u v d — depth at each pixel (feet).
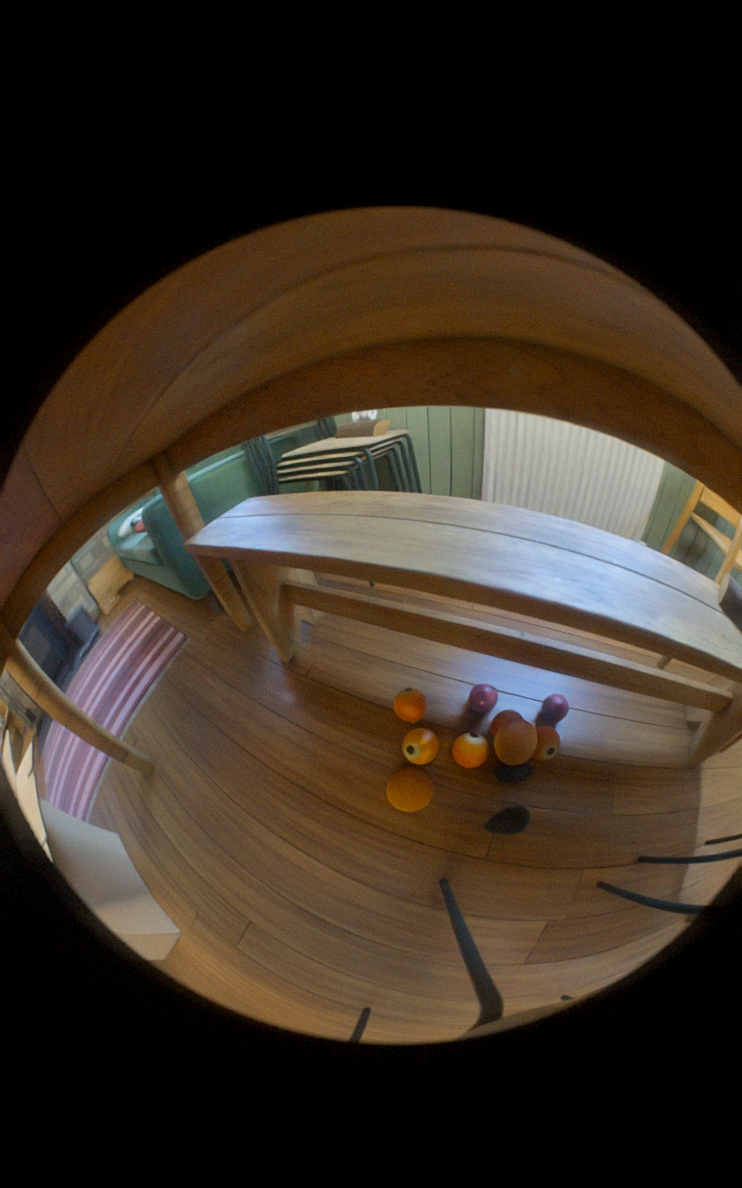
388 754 1.891
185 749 1.876
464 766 1.646
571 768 1.582
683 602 0.758
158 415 0.448
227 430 1.039
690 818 0.732
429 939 0.806
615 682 1.440
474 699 1.955
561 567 0.969
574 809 1.342
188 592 2.641
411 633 2.000
